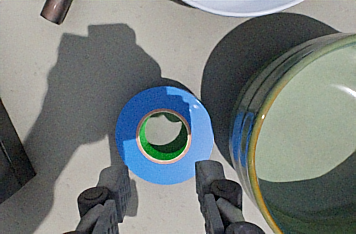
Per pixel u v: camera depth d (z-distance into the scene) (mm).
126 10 199
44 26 208
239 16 133
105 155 215
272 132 185
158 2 196
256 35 191
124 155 193
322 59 170
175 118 205
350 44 116
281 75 125
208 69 198
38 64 212
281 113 183
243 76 195
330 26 185
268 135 185
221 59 196
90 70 208
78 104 212
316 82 177
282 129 184
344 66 170
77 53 208
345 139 181
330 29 185
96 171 217
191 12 194
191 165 188
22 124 220
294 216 181
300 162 186
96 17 203
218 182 110
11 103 219
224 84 197
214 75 198
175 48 198
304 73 175
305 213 182
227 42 194
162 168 191
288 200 183
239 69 195
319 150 184
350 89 175
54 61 210
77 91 211
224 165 205
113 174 121
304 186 185
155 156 196
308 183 185
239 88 197
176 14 196
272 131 185
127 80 206
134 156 192
